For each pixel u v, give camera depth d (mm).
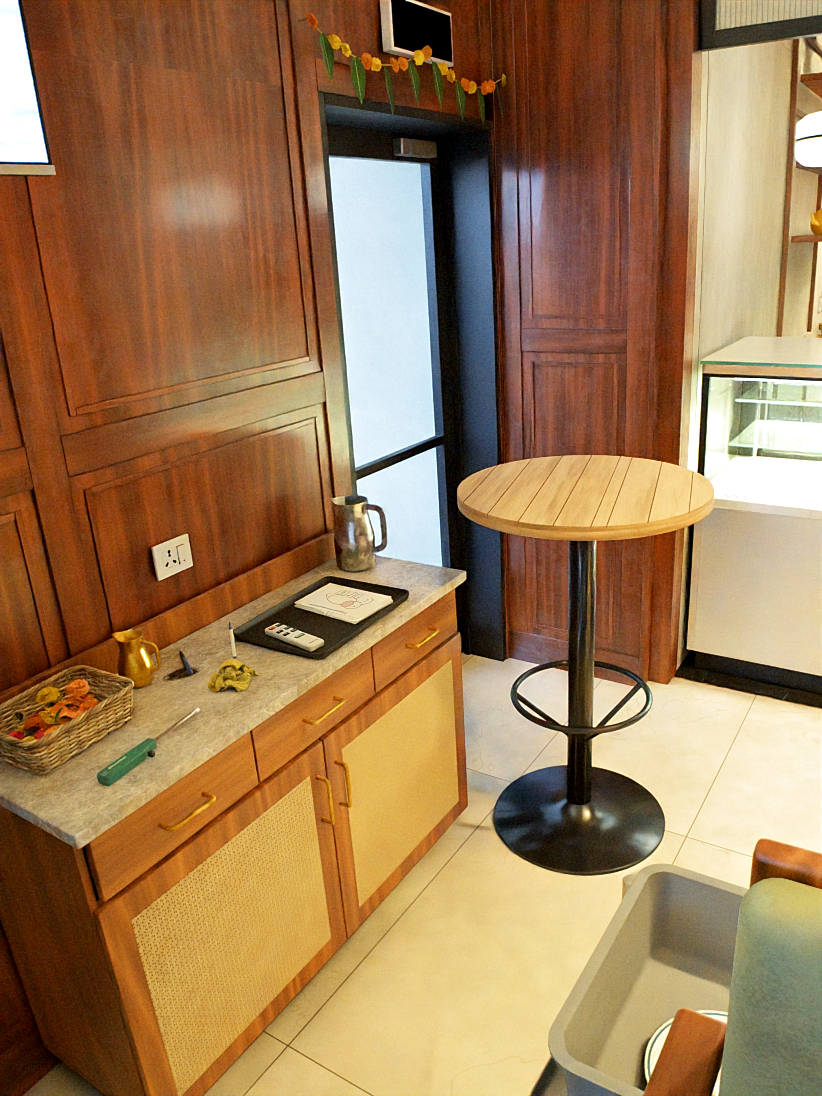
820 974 470
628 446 3120
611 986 997
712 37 2636
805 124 2884
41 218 1617
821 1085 501
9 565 1672
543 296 3123
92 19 1635
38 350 1647
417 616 2202
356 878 2130
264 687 1788
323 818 1962
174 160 1864
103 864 1430
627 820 2616
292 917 1919
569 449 3269
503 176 3044
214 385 2070
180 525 2043
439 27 2564
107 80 1688
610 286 2971
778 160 3913
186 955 1634
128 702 1658
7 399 1617
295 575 2370
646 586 3265
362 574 2374
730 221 3292
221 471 2133
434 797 2425
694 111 2715
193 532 2082
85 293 1727
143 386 1889
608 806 2666
